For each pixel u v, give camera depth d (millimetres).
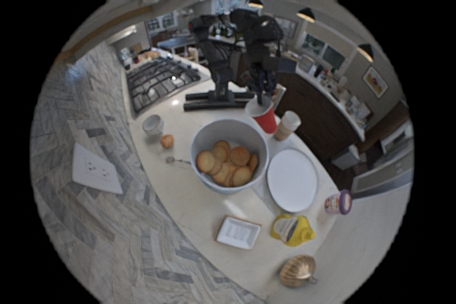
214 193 384
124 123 418
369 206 165
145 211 221
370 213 139
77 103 97
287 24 1498
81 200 64
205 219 346
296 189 385
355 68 921
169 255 165
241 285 232
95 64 181
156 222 230
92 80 168
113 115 315
